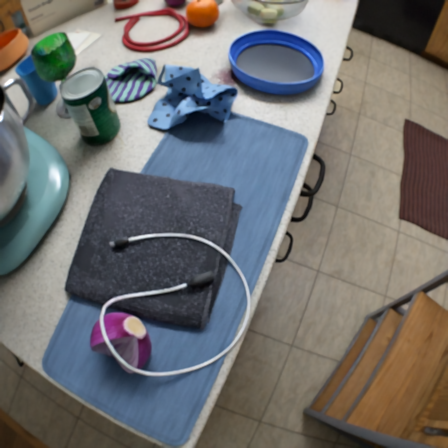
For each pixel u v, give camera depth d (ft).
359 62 6.498
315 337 4.087
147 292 1.276
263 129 1.678
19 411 3.480
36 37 2.252
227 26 2.144
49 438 3.356
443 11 5.214
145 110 1.761
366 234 4.708
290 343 4.061
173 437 1.067
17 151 1.096
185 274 1.331
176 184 1.502
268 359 3.976
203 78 1.784
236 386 3.827
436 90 6.277
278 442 3.486
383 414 2.274
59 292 1.321
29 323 1.252
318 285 4.390
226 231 1.413
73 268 1.325
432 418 1.247
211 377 1.177
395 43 6.965
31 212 1.358
